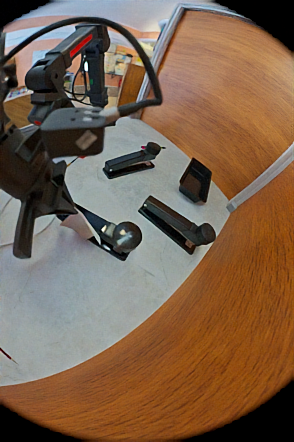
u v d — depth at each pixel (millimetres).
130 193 376
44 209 110
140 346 143
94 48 159
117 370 101
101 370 109
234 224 346
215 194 515
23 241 88
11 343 107
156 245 319
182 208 406
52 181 138
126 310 227
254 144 323
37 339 141
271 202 216
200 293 191
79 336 175
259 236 177
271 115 200
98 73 268
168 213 308
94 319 202
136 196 377
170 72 385
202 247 355
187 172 491
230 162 450
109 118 79
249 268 140
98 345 174
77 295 217
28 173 89
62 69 135
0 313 134
